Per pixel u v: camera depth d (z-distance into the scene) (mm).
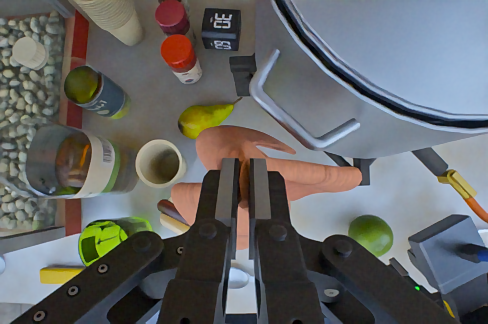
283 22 184
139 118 519
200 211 99
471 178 499
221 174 110
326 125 268
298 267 76
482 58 167
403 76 173
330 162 507
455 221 184
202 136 292
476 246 170
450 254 181
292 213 503
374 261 78
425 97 173
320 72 187
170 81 522
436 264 181
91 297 66
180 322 59
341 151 341
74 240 508
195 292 64
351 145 295
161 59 526
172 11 422
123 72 526
